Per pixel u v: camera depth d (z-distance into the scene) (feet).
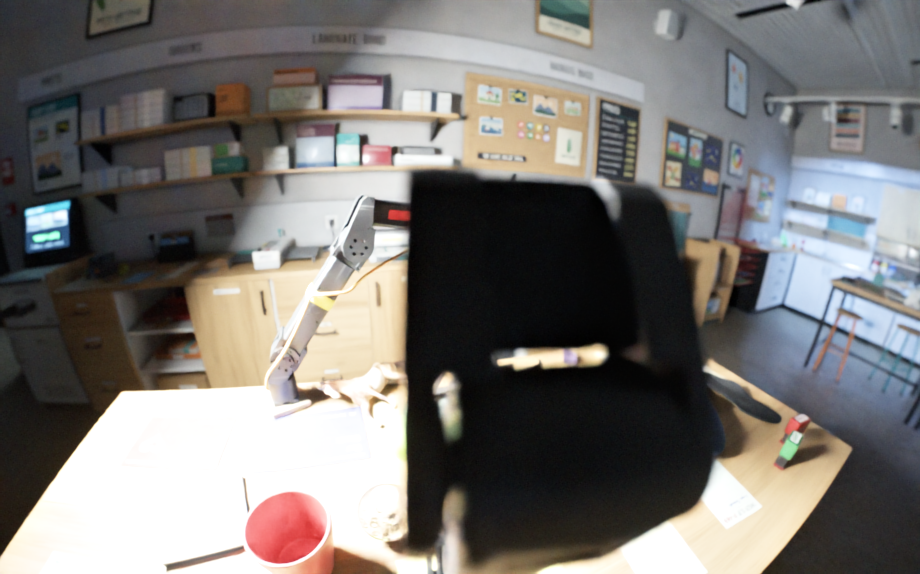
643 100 8.241
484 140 7.408
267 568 0.824
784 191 12.392
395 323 5.974
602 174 8.637
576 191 0.346
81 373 4.251
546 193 0.343
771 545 0.961
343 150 5.997
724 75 8.992
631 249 0.286
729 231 11.486
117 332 4.364
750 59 9.169
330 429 1.905
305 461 1.633
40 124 3.890
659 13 7.144
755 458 1.515
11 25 2.725
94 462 1.236
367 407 2.090
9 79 3.171
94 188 4.477
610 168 8.654
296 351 1.952
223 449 1.608
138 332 4.597
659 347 0.256
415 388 0.233
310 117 5.846
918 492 2.394
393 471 1.643
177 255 5.708
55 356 4.177
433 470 0.214
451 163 6.823
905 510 2.268
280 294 5.181
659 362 0.251
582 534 0.209
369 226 1.855
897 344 6.718
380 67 6.267
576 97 7.679
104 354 4.359
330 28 5.585
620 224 0.295
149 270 5.117
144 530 0.995
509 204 0.340
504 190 0.340
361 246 1.872
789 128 11.237
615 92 7.910
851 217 9.383
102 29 3.842
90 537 0.837
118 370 4.535
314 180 6.670
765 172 11.352
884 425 4.206
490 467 0.213
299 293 5.278
